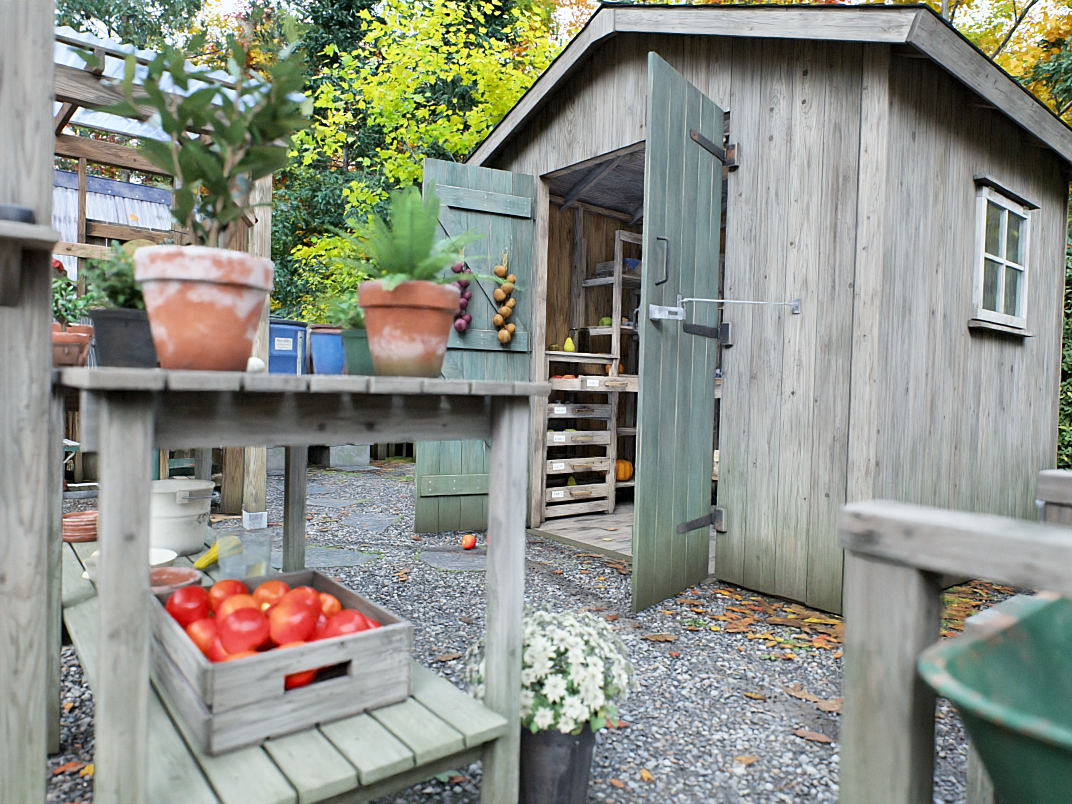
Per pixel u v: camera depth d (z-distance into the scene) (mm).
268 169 872
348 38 21684
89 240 4817
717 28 2754
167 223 6732
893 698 593
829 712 1768
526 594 2677
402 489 5199
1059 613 690
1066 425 3913
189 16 25283
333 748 944
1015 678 589
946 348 2775
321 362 1495
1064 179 3633
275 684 957
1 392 819
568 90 3645
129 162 4887
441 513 3632
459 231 3604
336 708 1014
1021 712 577
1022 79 12151
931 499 2740
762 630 2352
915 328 2596
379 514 4205
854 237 2461
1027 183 3289
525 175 3767
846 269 2483
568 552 3375
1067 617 699
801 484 2611
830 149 2532
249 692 935
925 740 604
